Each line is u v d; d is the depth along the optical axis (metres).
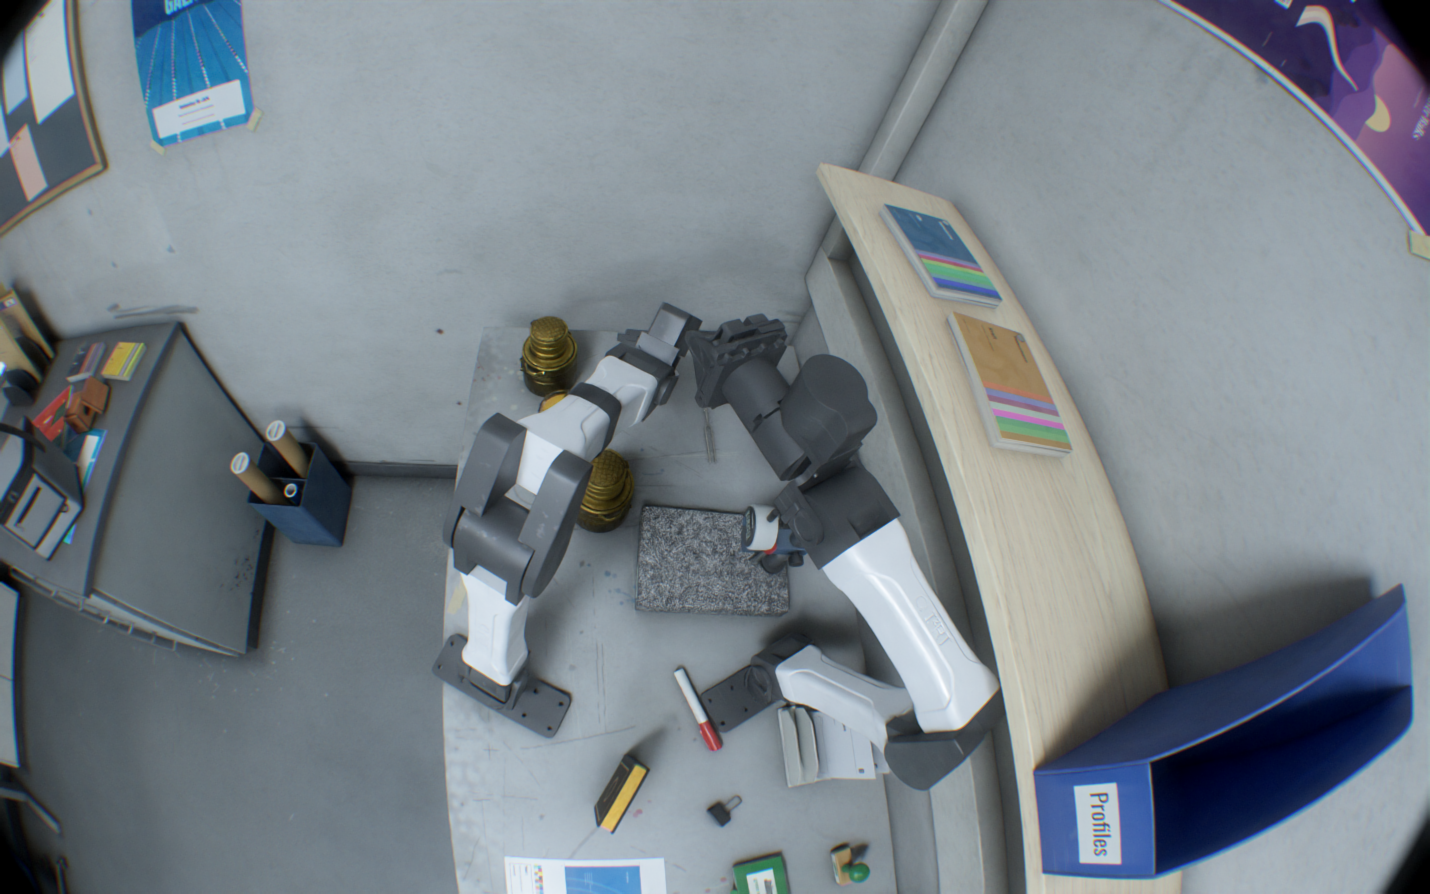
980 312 0.494
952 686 0.343
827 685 0.518
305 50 0.427
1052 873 0.199
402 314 0.983
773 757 0.667
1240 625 0.245
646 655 0.708
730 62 0.627
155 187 0.467
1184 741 0.159
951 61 0.574
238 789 0.858
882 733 0.422
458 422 1.378
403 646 1.324
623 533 0.798
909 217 0.534
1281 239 0.195
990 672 0.355
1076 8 0.332
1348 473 0.151
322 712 1.125
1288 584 0.202
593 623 0.713
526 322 1.079
